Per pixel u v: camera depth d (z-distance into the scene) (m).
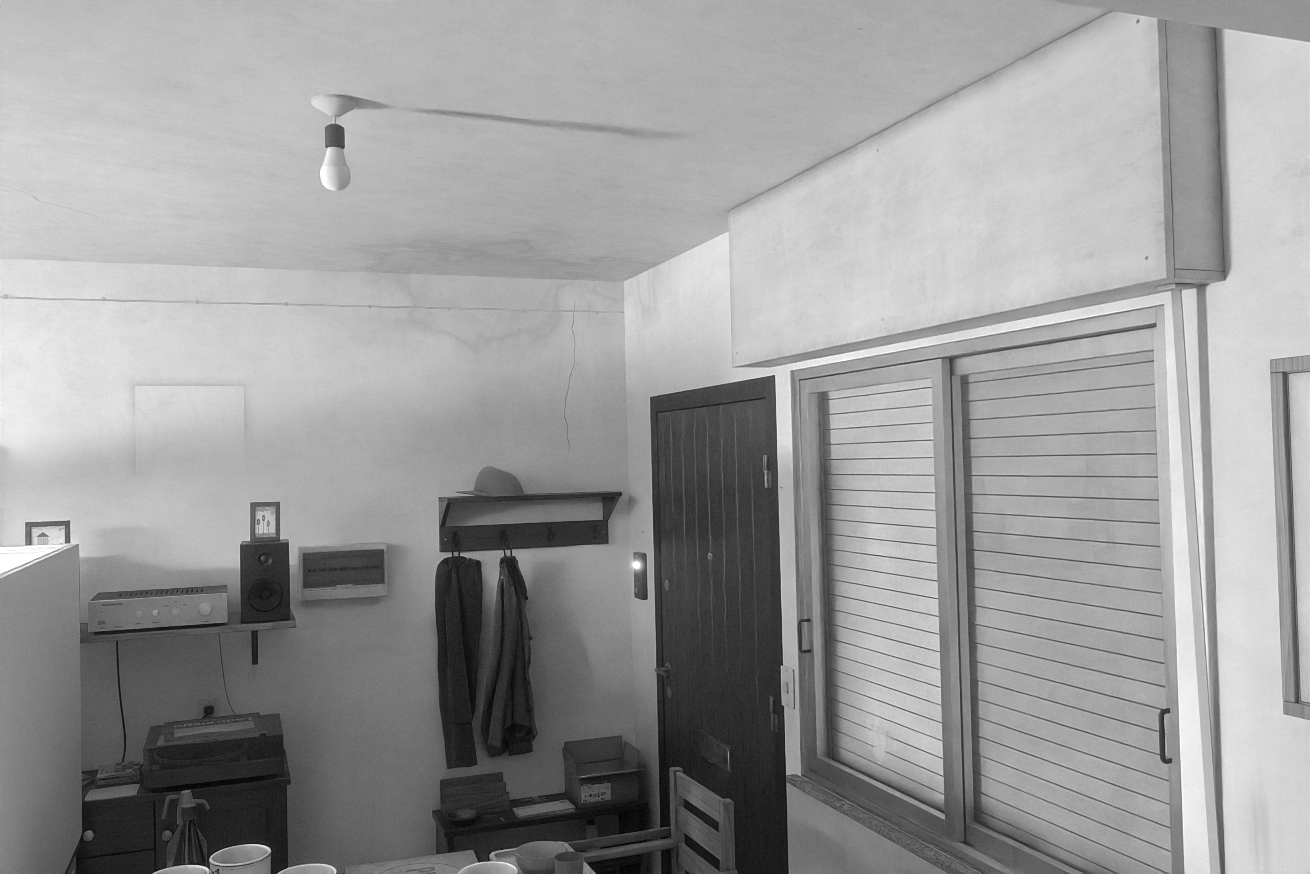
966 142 2.256
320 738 4.130
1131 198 1.846
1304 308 1.692
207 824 3.612
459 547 4.298
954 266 2.299
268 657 4.073
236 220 3.311
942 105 2.330
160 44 1.932
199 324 4.024
